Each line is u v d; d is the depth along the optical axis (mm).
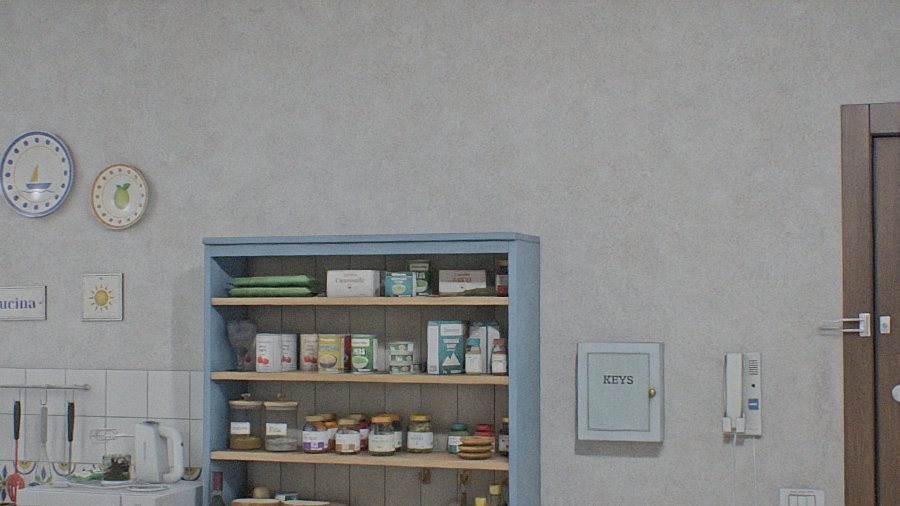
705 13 3938
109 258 4522
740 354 3828
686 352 3924
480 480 4077
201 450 4383
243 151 4382
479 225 4129
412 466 4146
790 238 3844
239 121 4390
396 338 4175
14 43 4664
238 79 4395
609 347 3916
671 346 3938
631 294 3978
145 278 4478
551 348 4047
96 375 4512
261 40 4374
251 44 4385
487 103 4133
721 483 3881
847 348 3773
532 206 4079
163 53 4483
